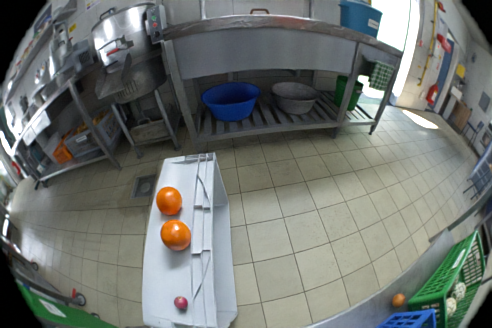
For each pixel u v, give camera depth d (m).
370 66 0.791
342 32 0.611
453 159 1.095
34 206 0.667
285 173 1.031
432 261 0.371
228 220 0.813
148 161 1.131
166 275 0.326
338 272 0.619
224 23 0.544
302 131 1.316
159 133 1.072
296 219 0.826
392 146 1.210
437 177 0.933
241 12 0.900
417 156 1.124
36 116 0.367
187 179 0.535
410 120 1.612
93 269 0.536
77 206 0.814
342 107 1.039
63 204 0.800
